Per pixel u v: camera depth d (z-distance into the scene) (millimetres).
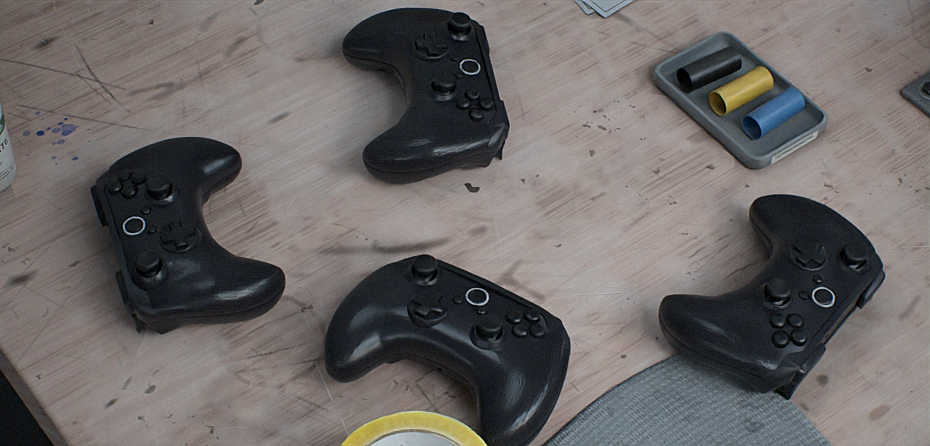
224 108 1265
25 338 1130
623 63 1306
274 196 1213
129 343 1129
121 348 1127
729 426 1099
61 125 1250
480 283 1118
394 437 1034
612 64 1305
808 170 1242
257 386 1111
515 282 1170
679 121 1269
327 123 1259
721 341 1093
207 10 1330
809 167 1244
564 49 1314
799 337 1091
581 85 1290
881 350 1142
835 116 1277
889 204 1223
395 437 1035
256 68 1292
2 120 1174
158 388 1108
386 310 1098
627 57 1310
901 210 1220
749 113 1245
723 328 1096
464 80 1229
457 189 1221
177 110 1263
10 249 1176
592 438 1090
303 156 1237
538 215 1208
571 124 1264
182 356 1124
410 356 1102
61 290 1155
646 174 1235
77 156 1232
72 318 1141
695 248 1193
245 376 1115
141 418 1093
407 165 1195
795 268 1126
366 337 1092
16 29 1312
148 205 1147
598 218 1208
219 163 1188
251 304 1118
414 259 1112
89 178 1219
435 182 1225
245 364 1121
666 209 1215
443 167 1201
